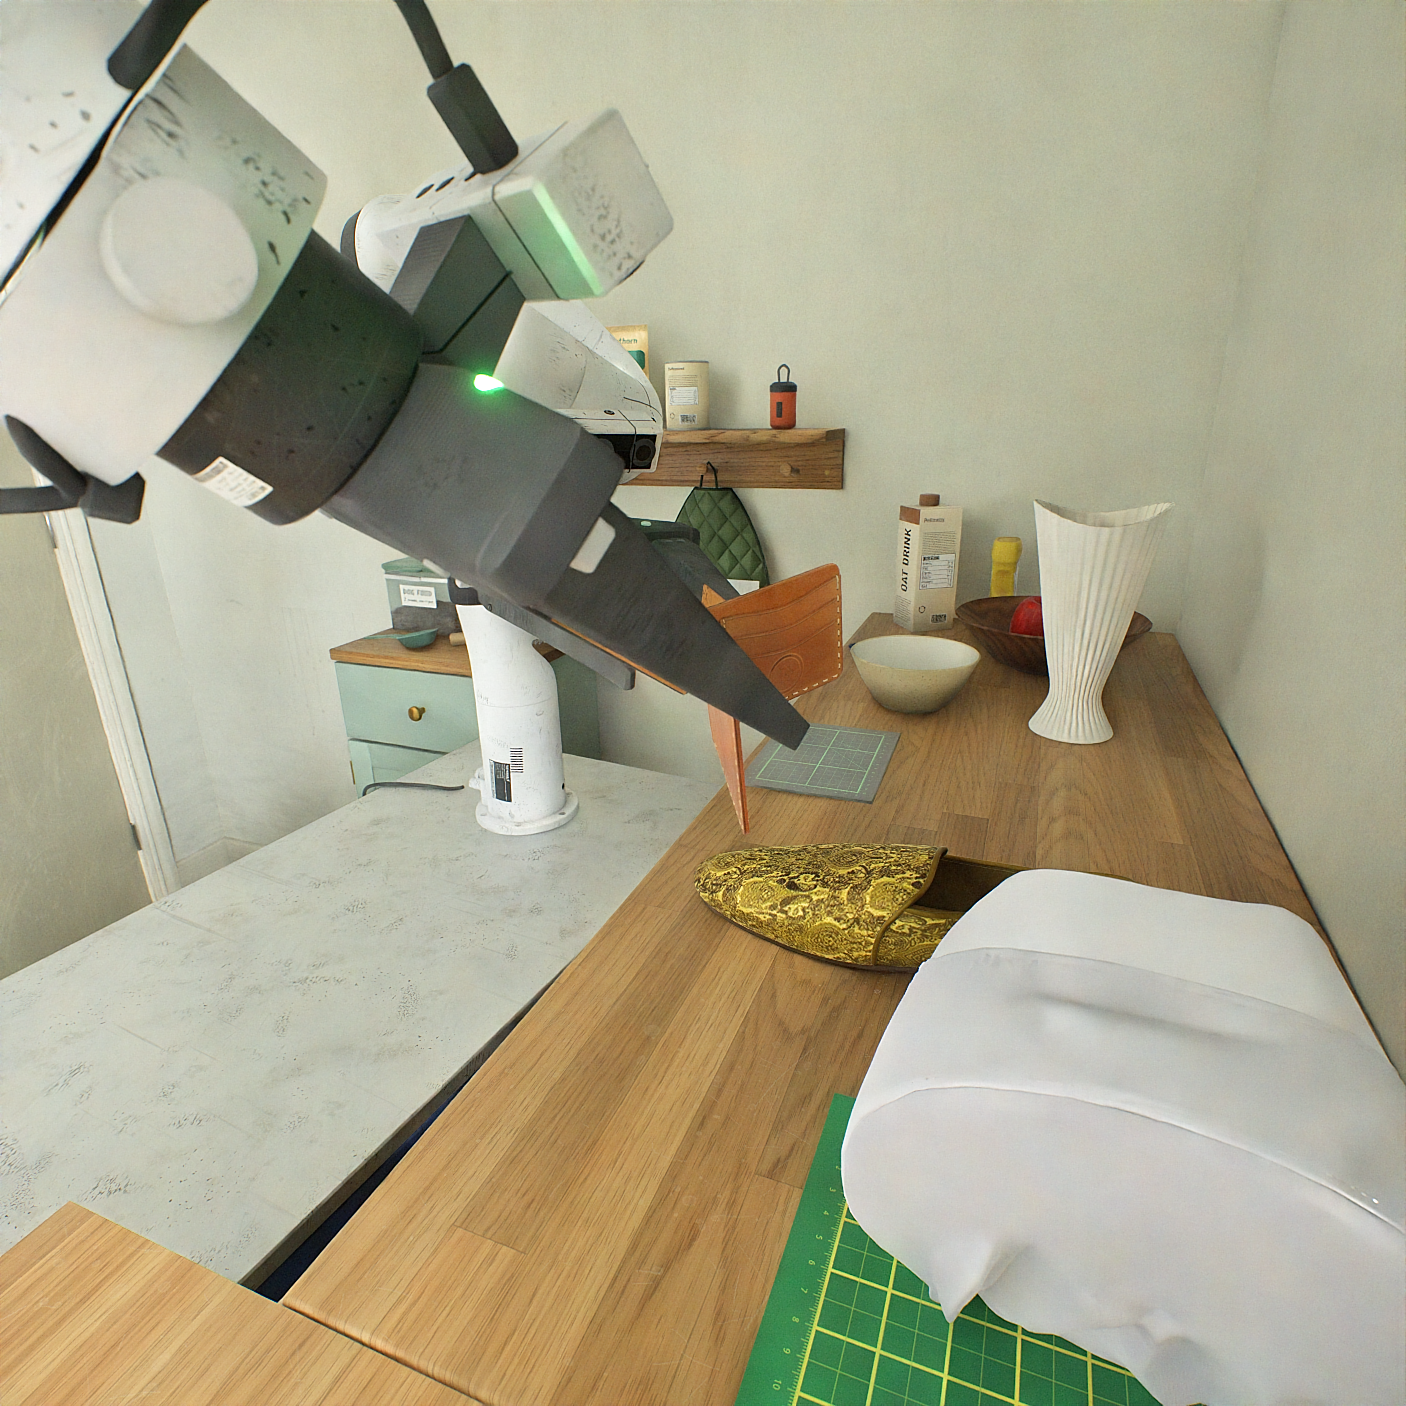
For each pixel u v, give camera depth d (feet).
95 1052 2.148
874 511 4.665
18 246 0.395
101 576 6.540
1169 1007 0.907
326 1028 2.220
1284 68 3.299
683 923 1.958
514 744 3.137
